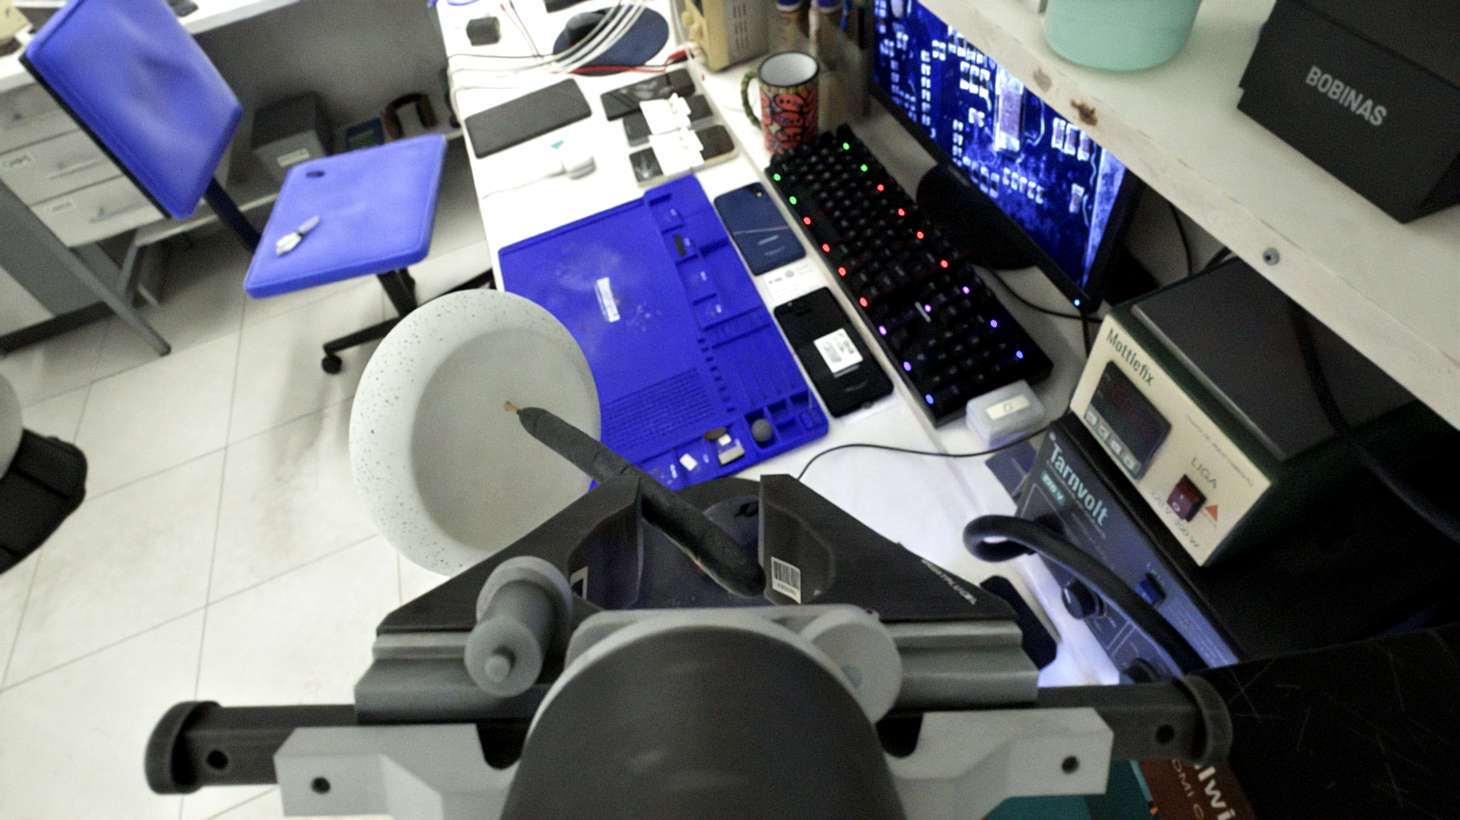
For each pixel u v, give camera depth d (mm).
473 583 137
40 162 1681
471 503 261
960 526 628
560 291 877
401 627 122
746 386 742
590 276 886
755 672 84
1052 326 724
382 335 1887
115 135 1254
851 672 100
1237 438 364
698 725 74
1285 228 285
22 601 1650
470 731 109
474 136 1110
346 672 1444
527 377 273
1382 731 129
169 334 2165
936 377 668
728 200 931
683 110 1068
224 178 1941
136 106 1304
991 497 620
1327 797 125
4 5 1639
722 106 1050
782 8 1004
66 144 1676
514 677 106
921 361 682
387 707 111
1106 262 605
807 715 80
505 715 112
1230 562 423
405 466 237
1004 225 727
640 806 64
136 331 2027
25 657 1560
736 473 691
